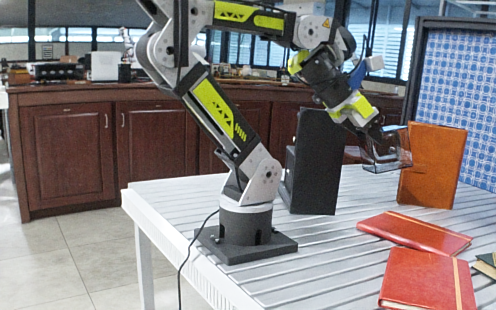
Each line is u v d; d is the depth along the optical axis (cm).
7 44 1095.0
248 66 569.6
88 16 1143.2
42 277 197.0
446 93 146.2
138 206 91.7
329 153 91.3
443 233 90.3
